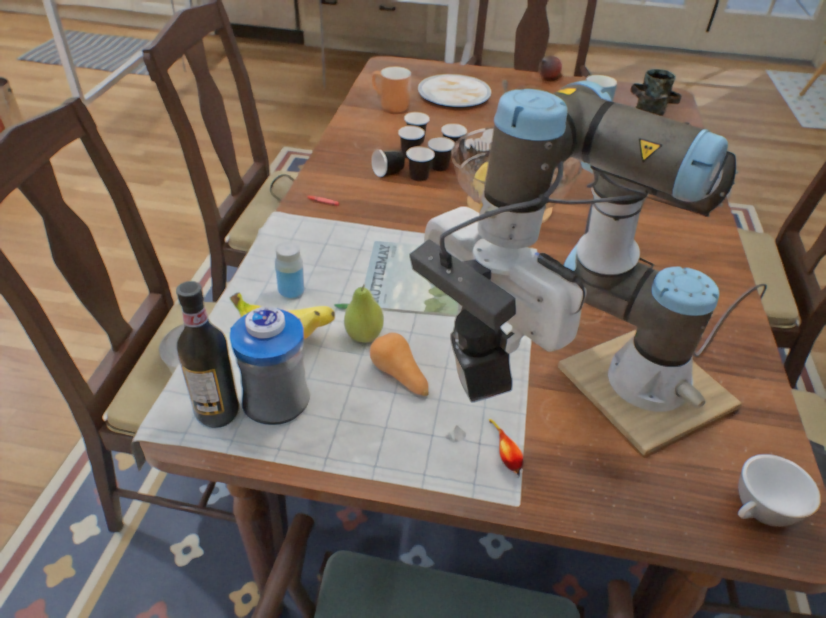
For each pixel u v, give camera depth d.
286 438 0.992
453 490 0.936
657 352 0.992
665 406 1.033
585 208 1.505
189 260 2.542
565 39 4.433
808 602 1.625
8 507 1.736
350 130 1.745
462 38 3.953
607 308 1.011
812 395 1.501
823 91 3.999
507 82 2.016
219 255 1.918
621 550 0.888
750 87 4.012
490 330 0.730
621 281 0.982
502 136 0.594
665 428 1.016
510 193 0.617
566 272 0.634
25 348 2.163
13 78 3.693
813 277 1.784
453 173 1.599
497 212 0.615
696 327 0.950
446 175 1.591
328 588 1.124
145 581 1.597
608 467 0.977
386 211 1.464
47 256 2.525
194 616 1.540
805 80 4.118
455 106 1.880
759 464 0.936
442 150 1.559
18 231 2.637
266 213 1.961
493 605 1.113
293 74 3.899
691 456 0.998
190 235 2.663
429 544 1.696
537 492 0.940
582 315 1.229
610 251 0.948
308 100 3.644
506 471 0.963
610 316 1.230
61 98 3.534
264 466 0.954
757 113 3.739
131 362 1.519
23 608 1.540
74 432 1.921
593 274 0.979
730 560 0.875
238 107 3.544
